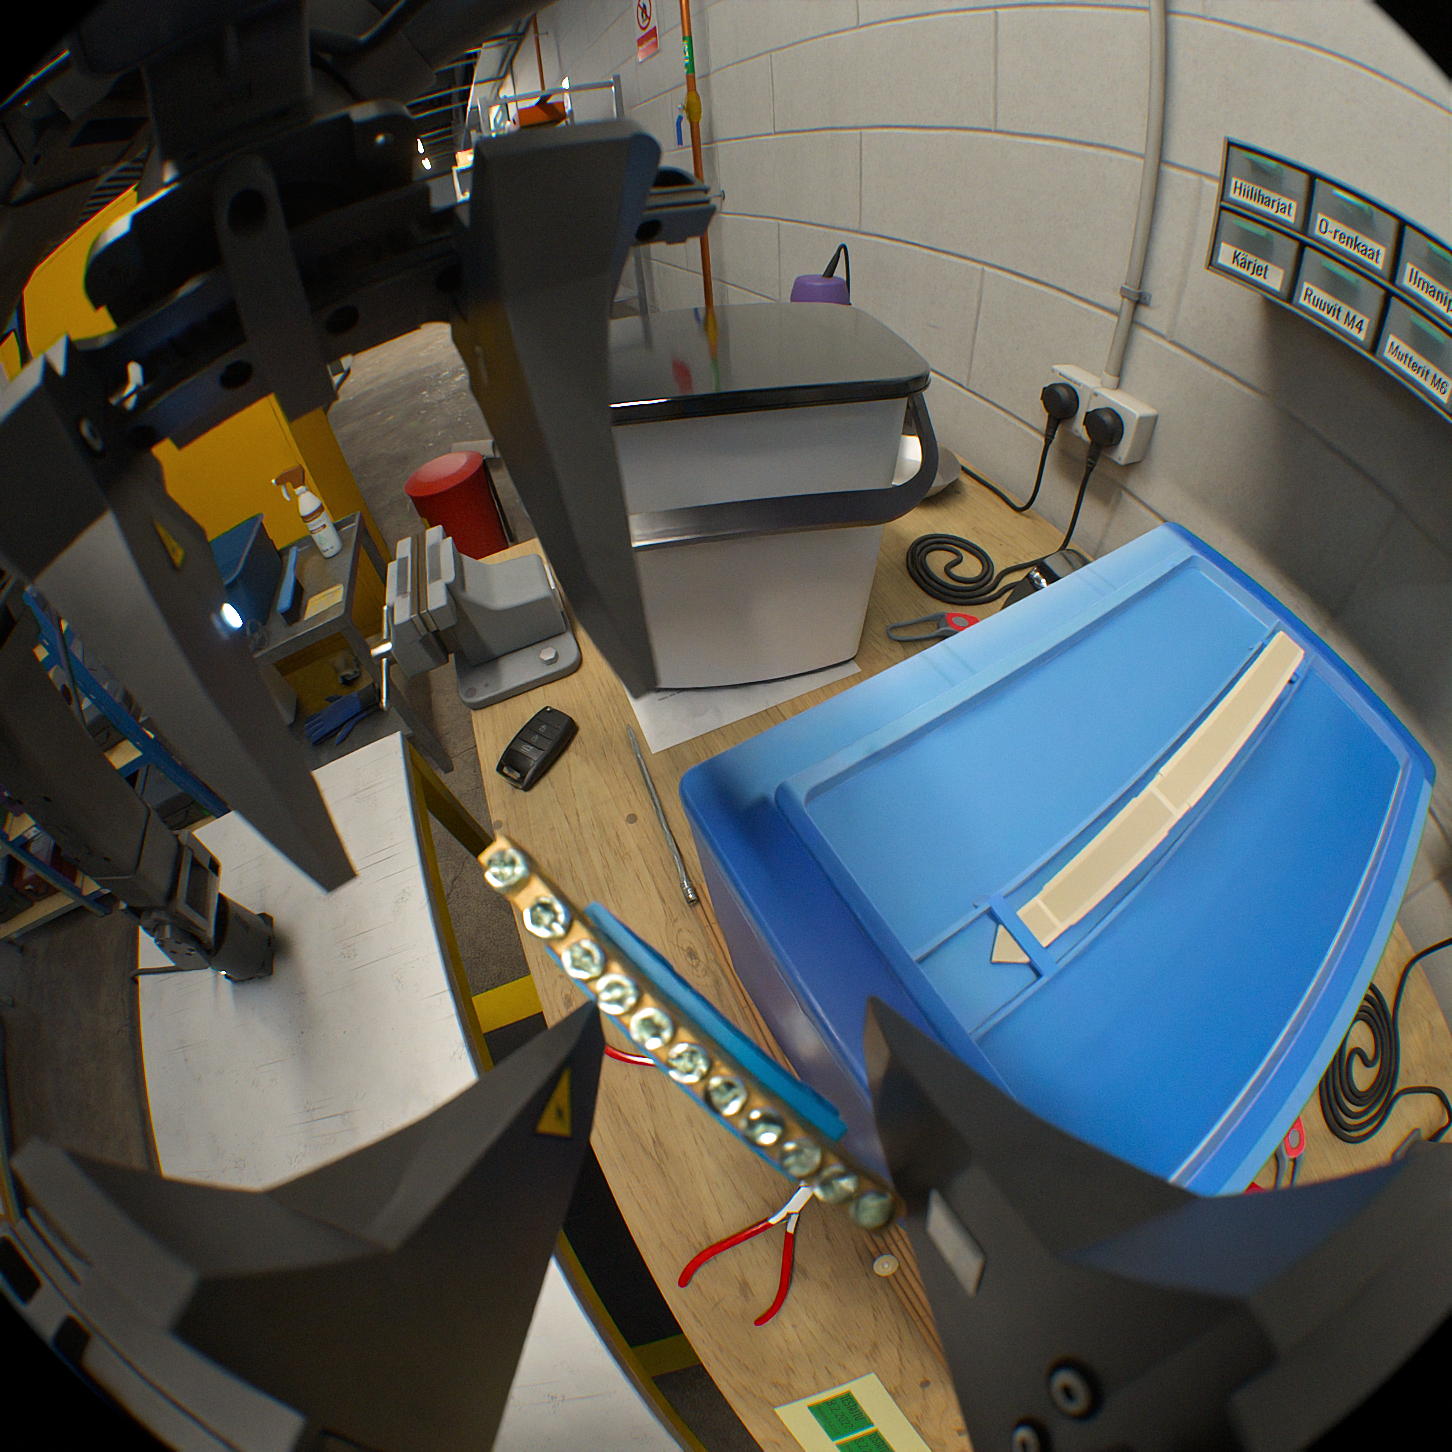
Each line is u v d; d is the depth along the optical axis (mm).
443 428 3219
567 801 473
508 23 65
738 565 419
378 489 2778
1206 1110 103
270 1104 266
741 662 508
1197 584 248
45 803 141
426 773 514
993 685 206
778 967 160
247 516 1375
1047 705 206
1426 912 264
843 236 811
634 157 60
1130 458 517
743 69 726
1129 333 461
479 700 531
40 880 979
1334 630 362
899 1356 190
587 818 462
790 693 532
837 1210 269
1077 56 267
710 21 683
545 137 50
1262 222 188
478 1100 53
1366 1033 242
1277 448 359
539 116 1169
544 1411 143
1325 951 121
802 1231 261
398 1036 315
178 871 247
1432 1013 213
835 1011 141
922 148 550
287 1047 298
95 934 1130
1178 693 203
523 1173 50
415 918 372
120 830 196
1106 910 152
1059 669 217
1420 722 275
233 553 1192
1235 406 385
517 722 528
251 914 340
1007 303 598
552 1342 184
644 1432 139
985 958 149
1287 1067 96
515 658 561
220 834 414
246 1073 278
